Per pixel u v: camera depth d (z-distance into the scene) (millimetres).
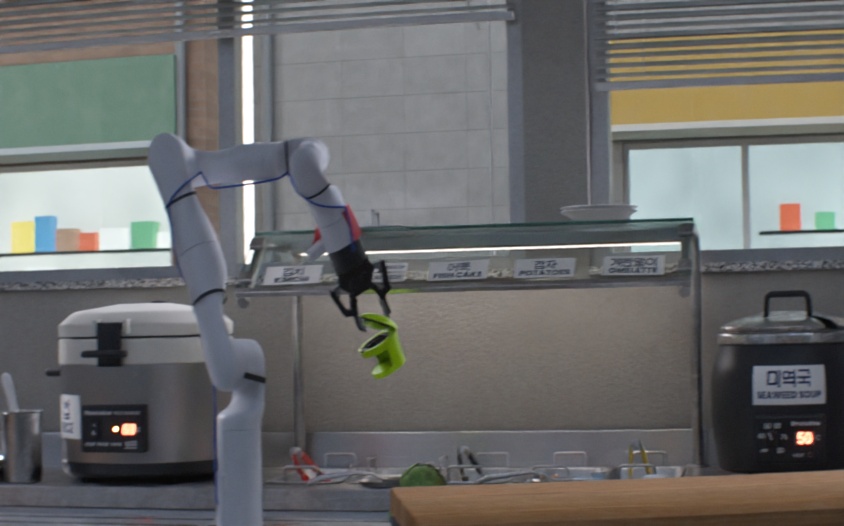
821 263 3933
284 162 3568
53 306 4378
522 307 4107
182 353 3792
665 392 4028
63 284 4353
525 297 4106
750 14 4007
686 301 4020
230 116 4335
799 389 3472
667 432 3996
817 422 3449
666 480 2641
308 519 3611
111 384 3766
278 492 3674
